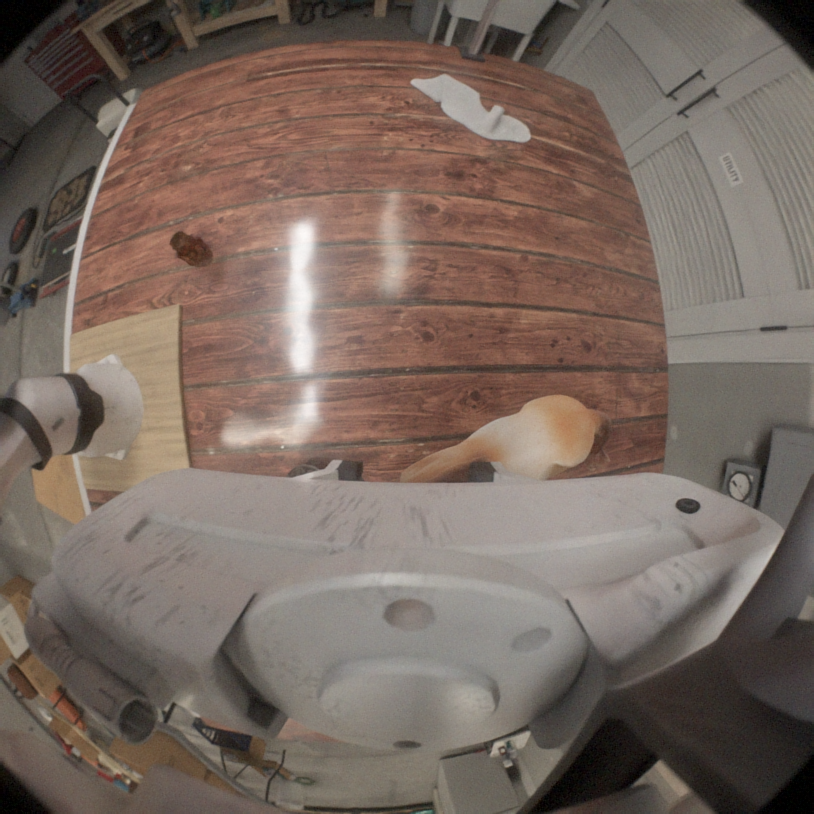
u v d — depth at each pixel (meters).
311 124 0.385
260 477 0.095
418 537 0.064
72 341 0.350
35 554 1.007
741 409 0.507
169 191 0.362
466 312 0.457
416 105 0.403
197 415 0.418
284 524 0.067
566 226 0.465
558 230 0.463
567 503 0.075
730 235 0.422
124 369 0.374
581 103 0.438
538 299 0.470
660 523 0.057
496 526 0.067
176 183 0.362
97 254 0.349
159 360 0.388
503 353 0.471
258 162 0.383
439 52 0.384
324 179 0.404
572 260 0.472
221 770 0.619
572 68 0.673
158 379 0.391
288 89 0.362
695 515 0.055
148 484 0.079
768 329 0.378
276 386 0.432
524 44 0.715
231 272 0.403
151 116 0.312
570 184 0.457
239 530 0.062
